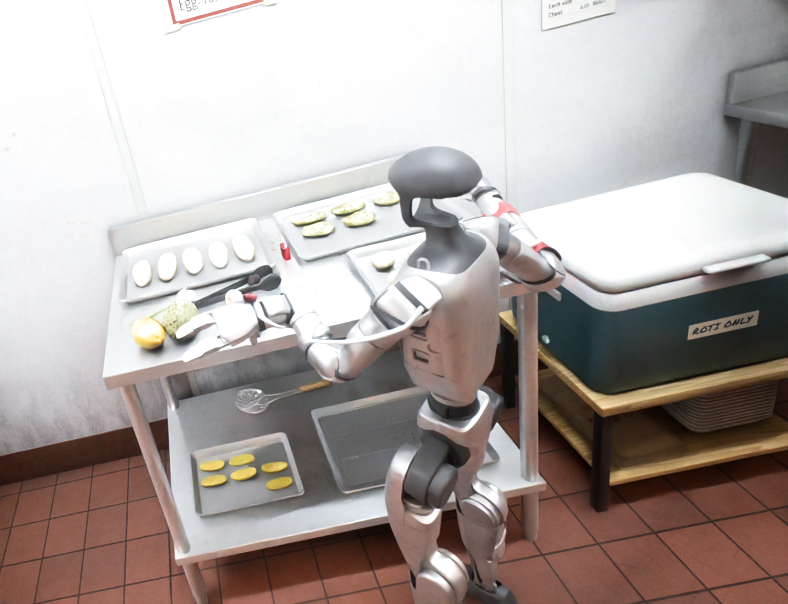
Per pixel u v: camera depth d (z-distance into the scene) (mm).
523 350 1310
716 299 1339
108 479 2133
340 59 1657
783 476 1534
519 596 1434
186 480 1745
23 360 2024
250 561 1698
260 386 2046
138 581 1731
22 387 2069
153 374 1269
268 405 1948
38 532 1993
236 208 1798
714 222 1406
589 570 1447
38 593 1780
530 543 1543
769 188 1854
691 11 1634
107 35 1613
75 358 2027
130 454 2200
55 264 1883
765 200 1435
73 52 1628
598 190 1839
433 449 1083
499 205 1236
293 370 2075
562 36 1650
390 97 1704
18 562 1902
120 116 1702
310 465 1679
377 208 1684
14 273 1891
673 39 1663
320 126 1731
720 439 1555
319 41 1636
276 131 1733
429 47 1651
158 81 1666
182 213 1799
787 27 1659
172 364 1260
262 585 1624
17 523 2053
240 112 1708
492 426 1190
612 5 1617
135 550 1831
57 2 1576
